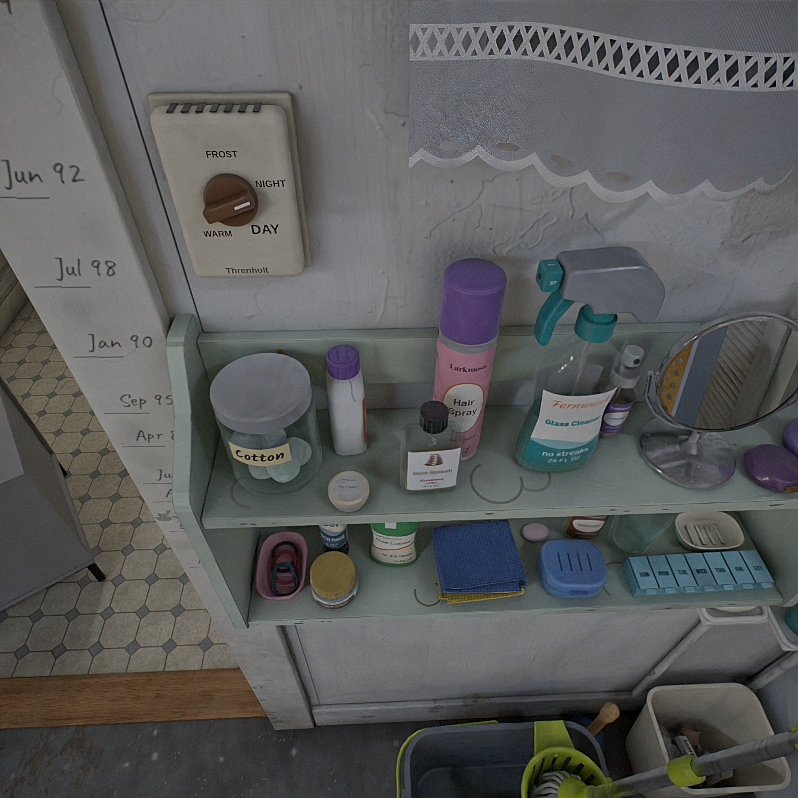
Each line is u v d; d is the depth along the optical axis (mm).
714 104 275
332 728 1419
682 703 1290
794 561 664
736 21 250
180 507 476
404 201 427
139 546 1772
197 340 501
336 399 490
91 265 432
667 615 1038
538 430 497
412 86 306
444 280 417
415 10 280
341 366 474
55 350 2426
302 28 343
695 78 268
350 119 382
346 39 348
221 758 1372
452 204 430
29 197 391
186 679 1494
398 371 535
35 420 2142
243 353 510
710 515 748
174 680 1492
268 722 1428
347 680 1223
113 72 355
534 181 420
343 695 1299
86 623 1601
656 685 1350
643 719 1254
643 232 455
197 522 493
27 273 435
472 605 674
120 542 1782
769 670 1214
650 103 279
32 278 438
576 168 316
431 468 486
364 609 669
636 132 289
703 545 727
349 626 1010
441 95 312
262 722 1428
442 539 699
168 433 578
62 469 1939
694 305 512
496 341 464
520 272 478
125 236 416
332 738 1404
